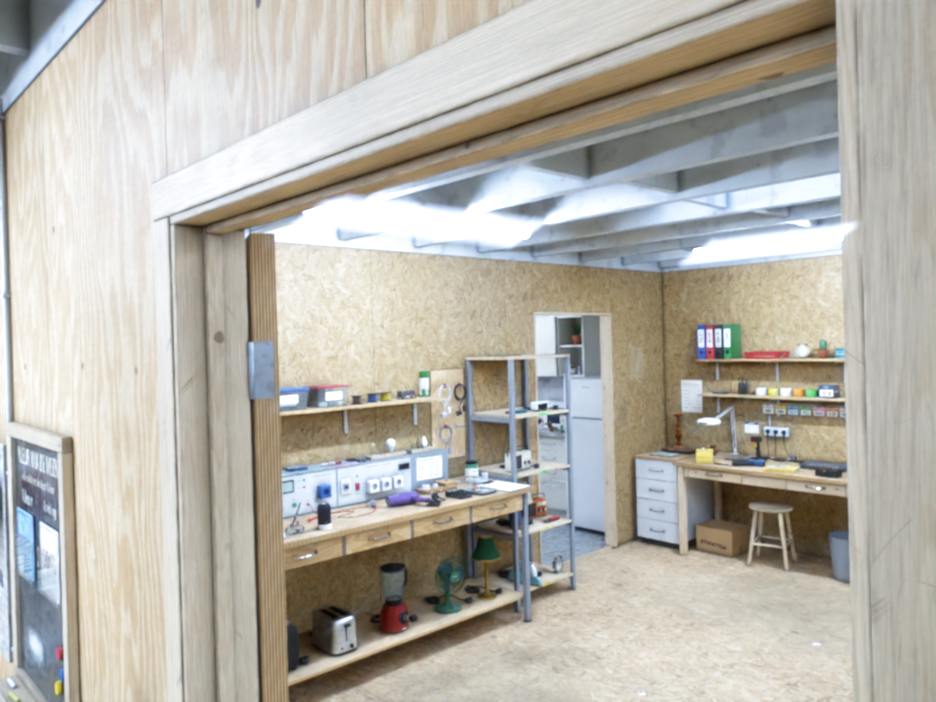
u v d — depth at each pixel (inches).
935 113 14.28
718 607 195.35
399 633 166.72
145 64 45.67
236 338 44.94
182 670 42.89
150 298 46.00
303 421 173.18
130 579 49.97
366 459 179.03
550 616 192.29
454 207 149.05
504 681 156.31
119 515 51.31
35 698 66.88
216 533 43.42
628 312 262.52
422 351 197.98
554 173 119.06
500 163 106.76
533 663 164.63
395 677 159.61
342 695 152.07
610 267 255.27
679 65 19.85
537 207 163.78
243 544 45.05
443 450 191.96
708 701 145.36
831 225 185.24
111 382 51.88
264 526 46.01
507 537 197.98
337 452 179.39
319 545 147.66
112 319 51.40
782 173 123.66
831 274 232.69
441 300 202.83
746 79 19.71
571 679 156.38
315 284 175.92
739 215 178.40
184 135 41.56
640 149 116.61
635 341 265.18
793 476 214.26
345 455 180.94
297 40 32.35
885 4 14.87
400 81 26.46
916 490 14.68
